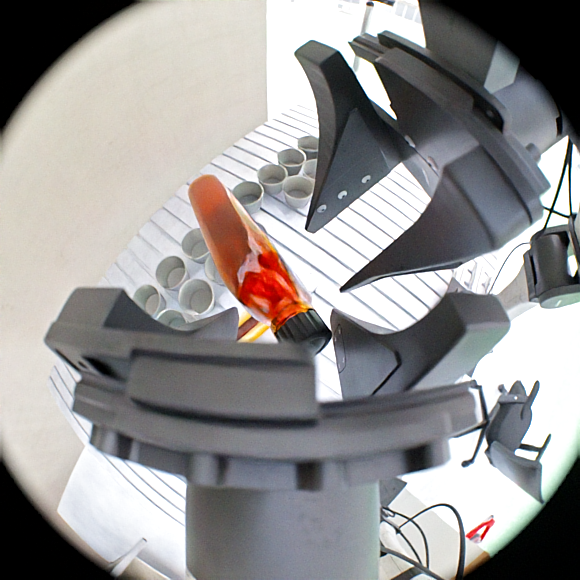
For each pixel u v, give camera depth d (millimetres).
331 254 572
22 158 190
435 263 68
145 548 803
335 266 562
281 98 1982
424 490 1077
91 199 473
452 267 114
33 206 296
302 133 688
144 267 556
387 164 120
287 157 620
